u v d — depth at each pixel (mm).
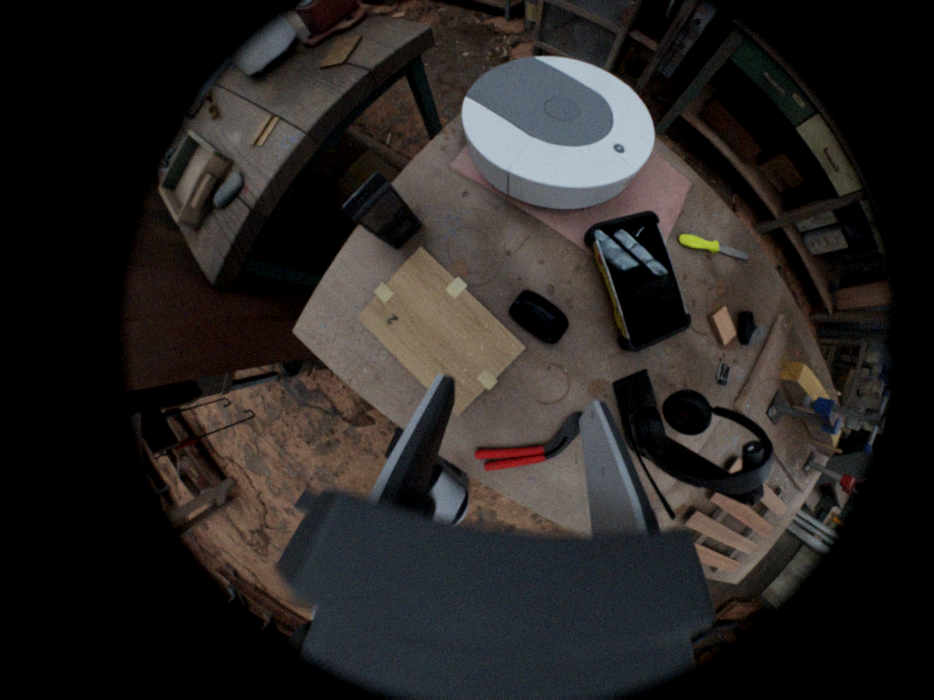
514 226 339
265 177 262
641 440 247
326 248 851
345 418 1132
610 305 348
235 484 1083
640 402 344
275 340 399
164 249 219
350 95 276
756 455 131
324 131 290
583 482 357
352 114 328
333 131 324
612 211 342
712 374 358
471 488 1168
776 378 347
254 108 251
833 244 777
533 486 354
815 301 1221
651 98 1121
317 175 874
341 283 333
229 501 1064
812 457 360
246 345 328
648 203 343
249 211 265
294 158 278
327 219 909
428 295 328
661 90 1113
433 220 334
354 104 296
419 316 328
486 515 1177
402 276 325
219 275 270
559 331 313
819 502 830
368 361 339
